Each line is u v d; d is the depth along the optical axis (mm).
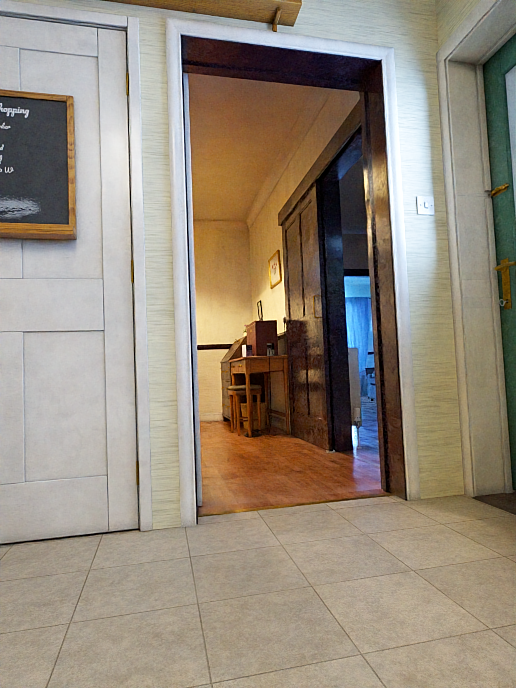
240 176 4553
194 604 1133
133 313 1760
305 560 1370
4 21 1708
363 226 6275
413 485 1942
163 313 1767
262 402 4892
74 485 1660
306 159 3650
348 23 2030
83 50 1766
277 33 1931
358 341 9899
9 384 1633
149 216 1779
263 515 1824
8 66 1701
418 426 1981
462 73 2077
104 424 1704
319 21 1998
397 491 2010
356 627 1002
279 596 1155
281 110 3440
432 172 2078
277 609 1092
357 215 5841
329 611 1073
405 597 1124
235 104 3340
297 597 1146
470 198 2044
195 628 1024
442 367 2026
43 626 1059
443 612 1048
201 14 1879
